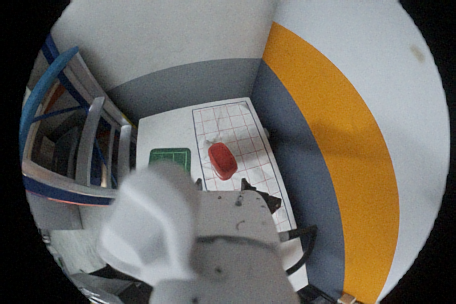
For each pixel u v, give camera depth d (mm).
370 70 114
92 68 206
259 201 119
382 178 125
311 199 384
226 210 97
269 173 435
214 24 309
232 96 725
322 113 290
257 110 715
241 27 342
